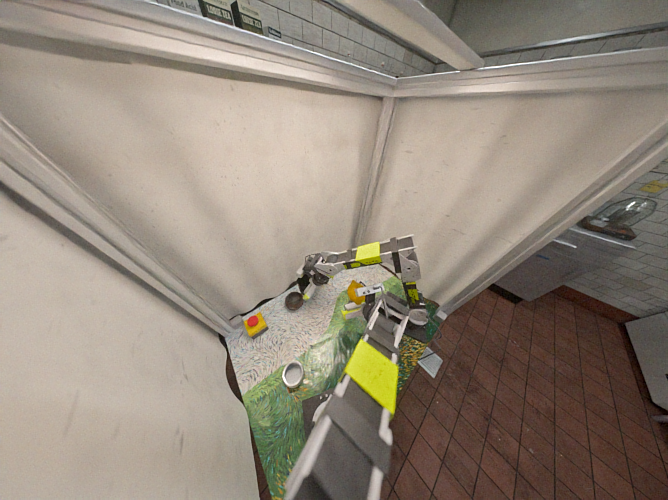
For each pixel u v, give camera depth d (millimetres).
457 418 997
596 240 1090
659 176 1126
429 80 409
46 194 207
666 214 1162
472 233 518
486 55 1455
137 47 191
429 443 915
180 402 262
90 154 236
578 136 314
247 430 415
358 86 396
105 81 218
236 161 360
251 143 364
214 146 319
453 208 528
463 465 861
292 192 498
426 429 956
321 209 627
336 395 169
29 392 130
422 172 562
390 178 656
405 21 193
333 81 352
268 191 454
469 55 304
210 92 280
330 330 633
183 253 392
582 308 1649
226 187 370
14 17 146
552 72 287
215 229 419
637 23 990
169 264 394
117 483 153
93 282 237
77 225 234
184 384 311
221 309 593
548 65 283
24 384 130
